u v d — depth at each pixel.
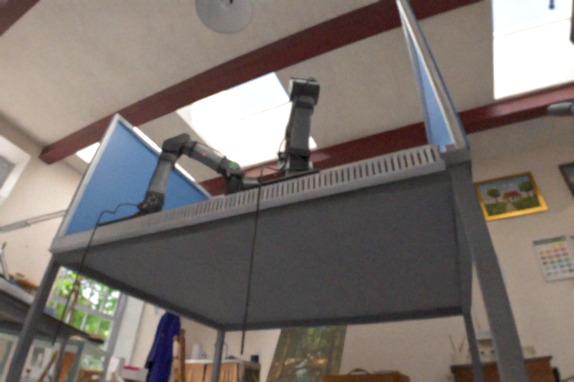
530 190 3.092
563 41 2.802
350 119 3.146
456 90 2.786
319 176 0.713
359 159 3.366
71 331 1.593
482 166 3.480
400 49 2.510
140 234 0.916
